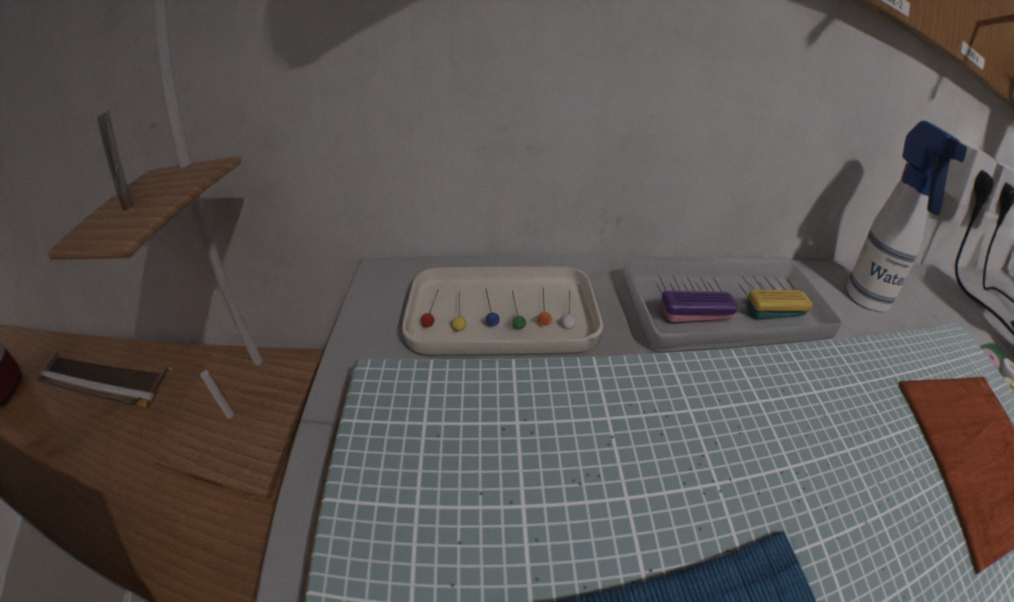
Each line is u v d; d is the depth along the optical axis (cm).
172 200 22.0
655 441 21.6
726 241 43.3
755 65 31.8
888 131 35.2
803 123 35.2
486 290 35.8
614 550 16.6
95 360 39.1
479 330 32.8
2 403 26.4
